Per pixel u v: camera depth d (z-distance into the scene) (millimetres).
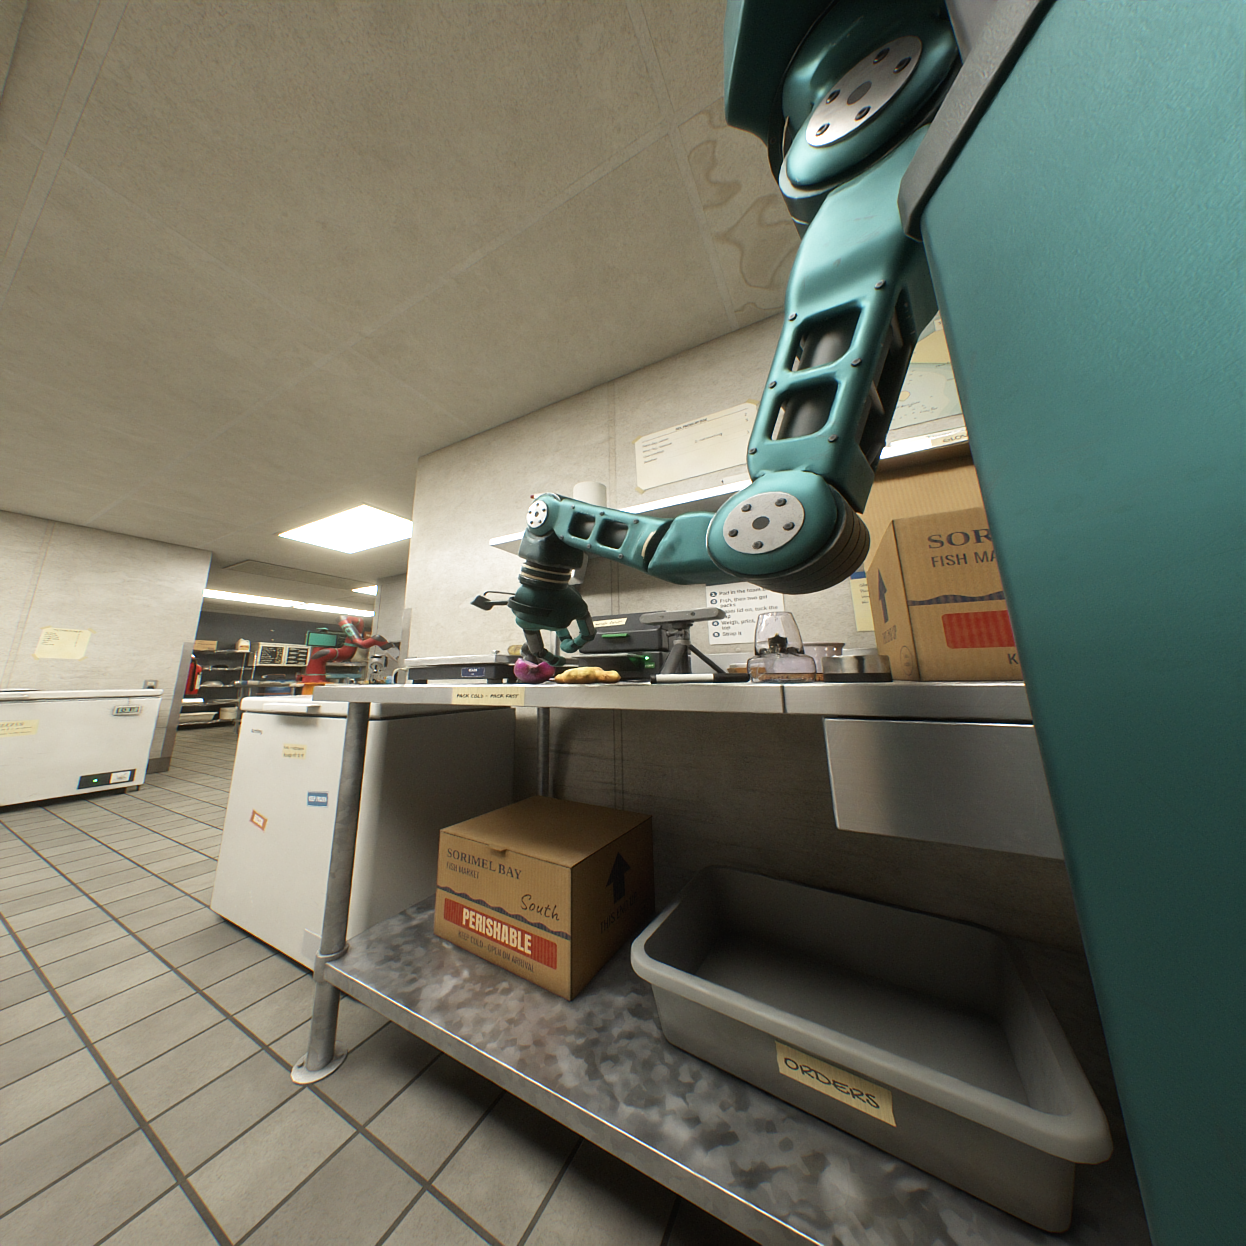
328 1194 555
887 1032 591
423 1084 705
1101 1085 515
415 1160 593
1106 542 55
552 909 704
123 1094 694
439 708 1143
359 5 716
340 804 821
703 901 800
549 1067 548
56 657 2867
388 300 1272
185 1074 728
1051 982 687
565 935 683
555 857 736
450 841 858
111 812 2228
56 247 1106
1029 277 65
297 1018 847
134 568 3239
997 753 341
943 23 226
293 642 7724
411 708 1070
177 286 1218
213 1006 881
